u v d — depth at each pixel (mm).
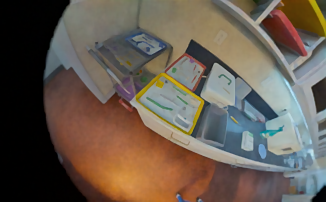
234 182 1026
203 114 516
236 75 739
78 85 601
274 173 1516
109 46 395
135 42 571
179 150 1020
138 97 370
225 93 523
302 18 163
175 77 554
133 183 522
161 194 583
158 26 659
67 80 475
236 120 635
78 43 233
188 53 755
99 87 632
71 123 382
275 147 574
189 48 717
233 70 729
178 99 482
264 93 763
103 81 662
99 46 367
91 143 477
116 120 798
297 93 343
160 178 705
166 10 538
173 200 585
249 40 521
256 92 774
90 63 415
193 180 849
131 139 797
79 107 532
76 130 403
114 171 485
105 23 360
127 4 413
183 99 499
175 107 447
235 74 736
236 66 701
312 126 400
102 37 411
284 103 729
